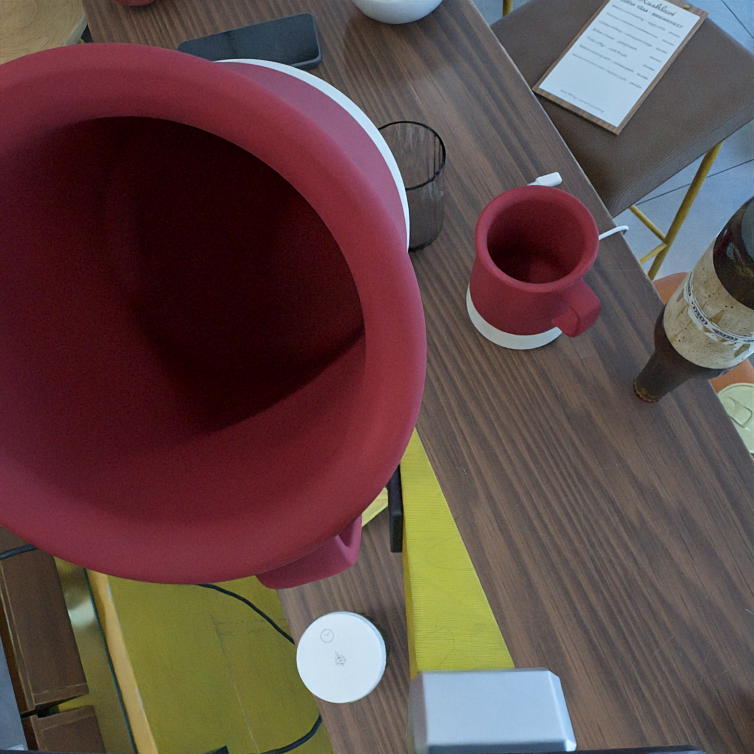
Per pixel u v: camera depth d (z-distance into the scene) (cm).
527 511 50.9
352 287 19.1
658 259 149.8
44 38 111.8
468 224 58.2
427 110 62.0
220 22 68.2
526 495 51.2
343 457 10.8
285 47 64.8
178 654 77.7
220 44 65.9
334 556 13.3
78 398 14.0
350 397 12.8
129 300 18.8
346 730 48.1
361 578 51.0
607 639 47.7
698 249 166.5
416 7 60.4
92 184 16.0
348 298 19.3
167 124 17.0
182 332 19.7
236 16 68.2
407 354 9.5
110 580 68.3
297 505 11.3
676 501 49.8
